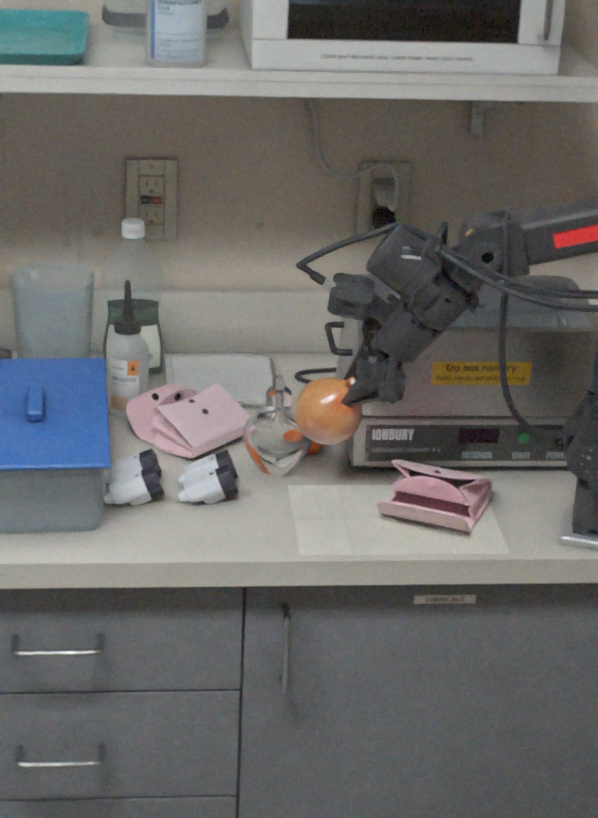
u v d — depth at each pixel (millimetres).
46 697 1935
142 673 1932
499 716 1999
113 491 1944
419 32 2102
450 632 1943
